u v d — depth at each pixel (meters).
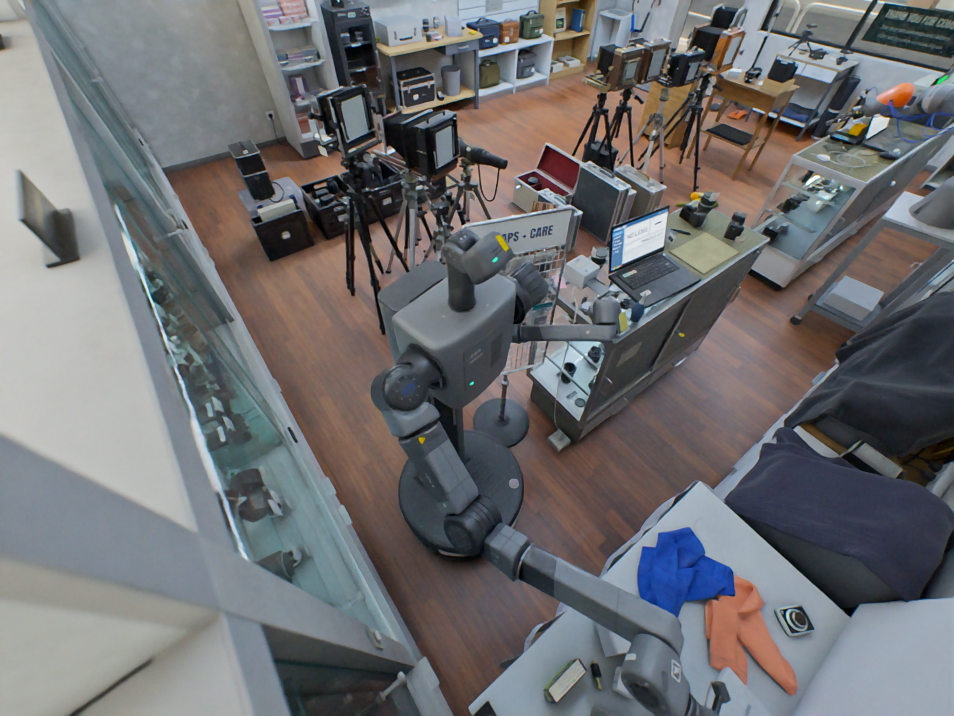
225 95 4.109
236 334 2.288
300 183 4.143
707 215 2.279
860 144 2.848
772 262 3.164
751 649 0.909
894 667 0.775
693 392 2.643
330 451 2.352
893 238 3.715
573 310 1.804
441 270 1.139
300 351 2.801
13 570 0.192
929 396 1.253
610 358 1.769
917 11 4.143
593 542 2.068
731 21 3.498
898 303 2.510
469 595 1.914
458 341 0.936
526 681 0.883
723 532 1.081
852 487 1.095
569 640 0.930
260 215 3.120
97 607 0.242
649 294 1.844
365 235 2.465
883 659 0.807
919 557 0.910
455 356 0.966
